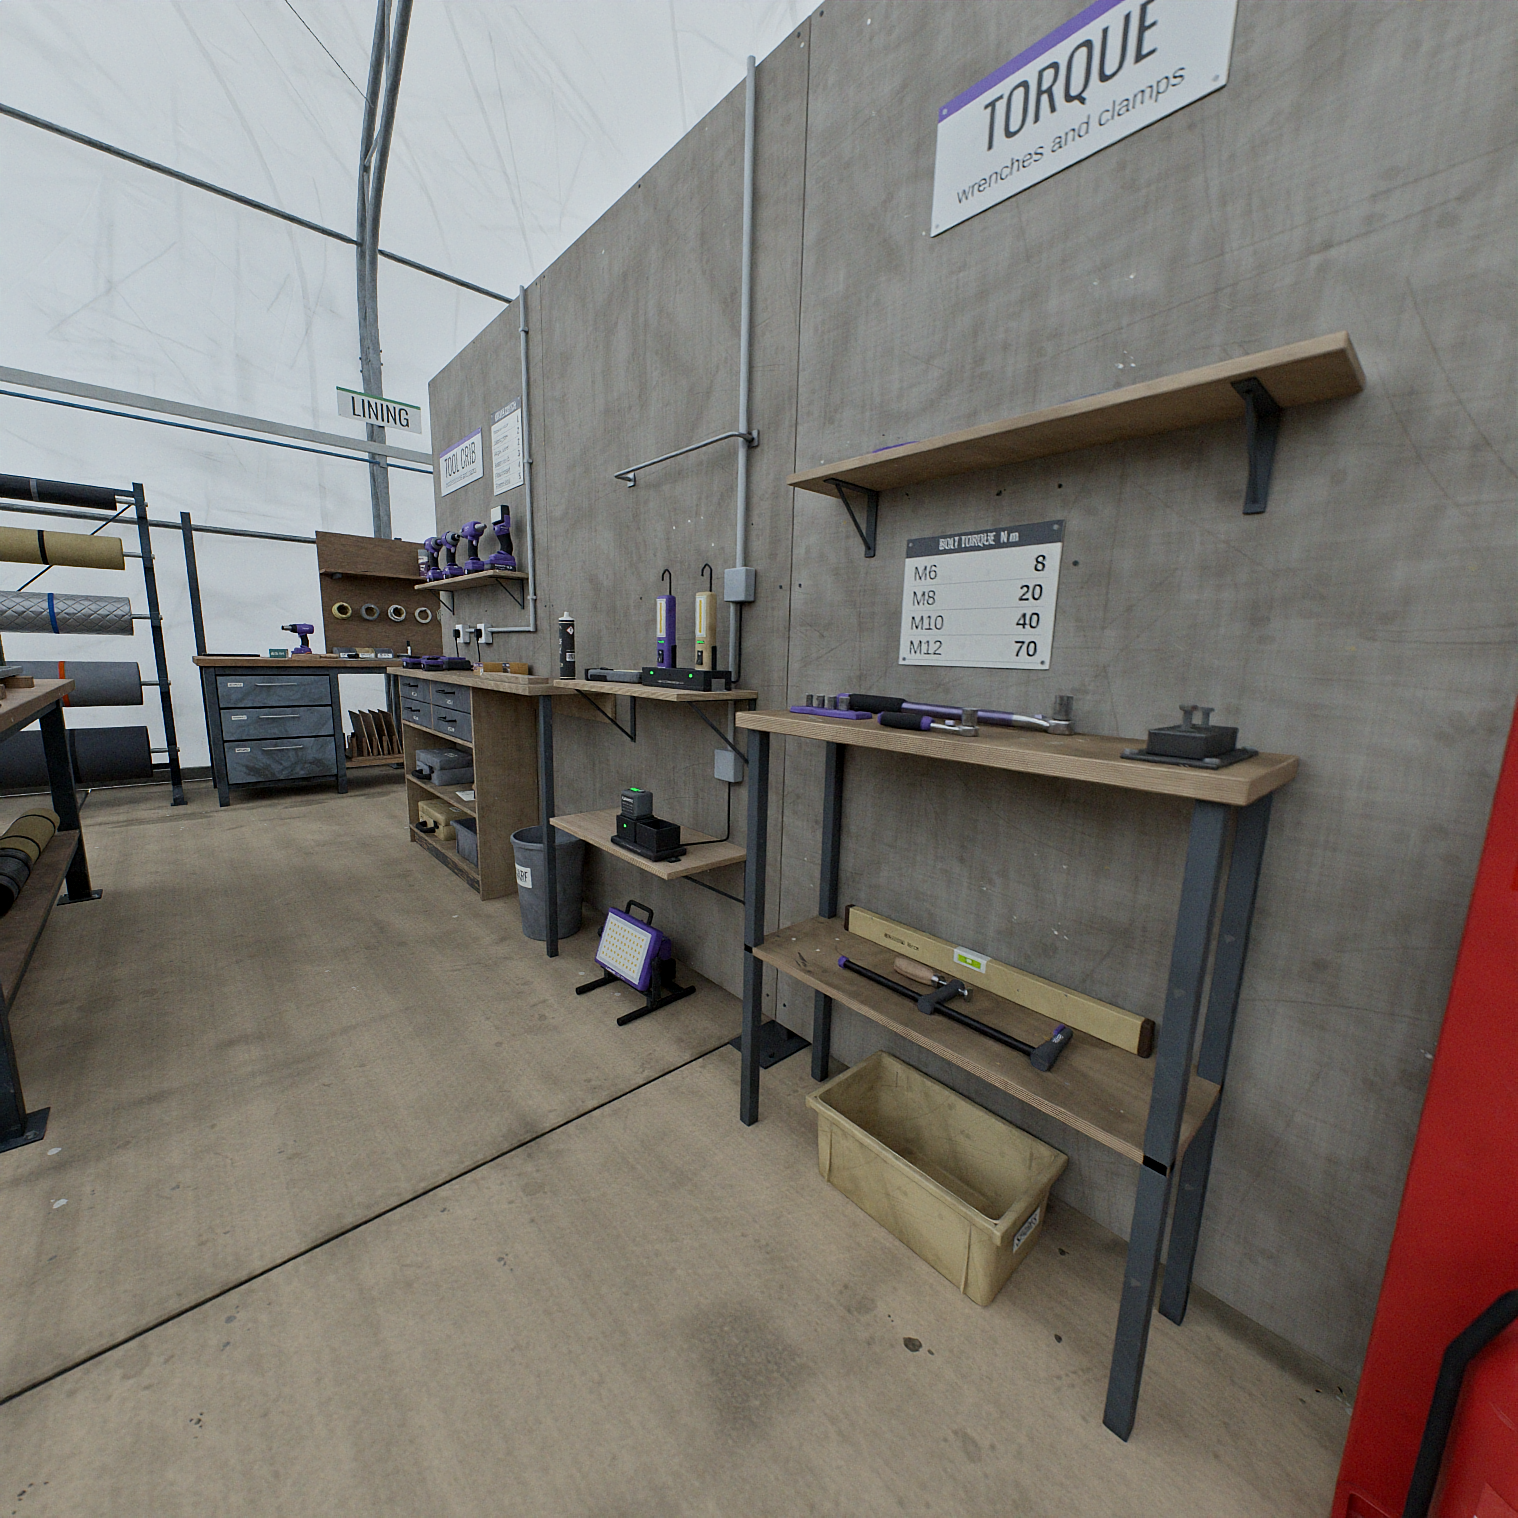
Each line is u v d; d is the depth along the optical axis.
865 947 1.341
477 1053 1.632
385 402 4.834
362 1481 0.794
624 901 2.242
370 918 2.414
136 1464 0.805
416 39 4.122
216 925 2.323
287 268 4.609
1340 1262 0.873
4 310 3.812
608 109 4.787
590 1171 1.273
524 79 4.475
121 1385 0.889
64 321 3.971
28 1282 1.027
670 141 5.106
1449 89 0.705
